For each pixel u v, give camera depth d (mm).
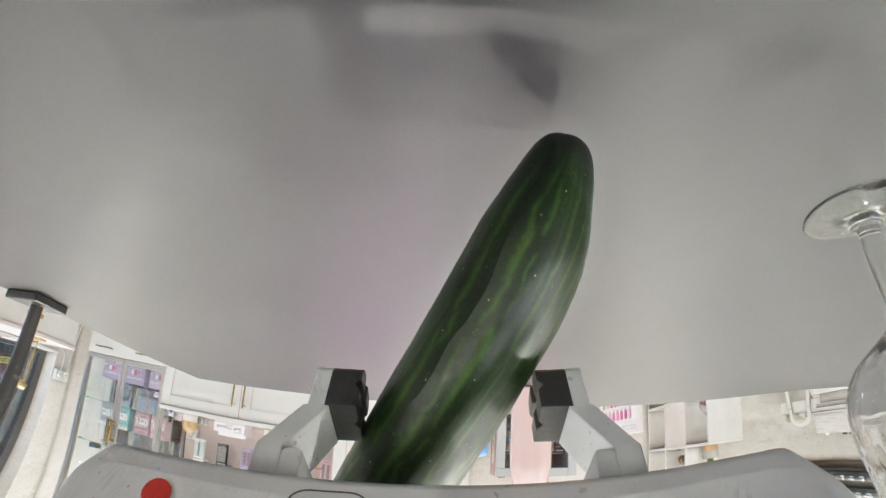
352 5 122
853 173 165
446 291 139
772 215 205
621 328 391
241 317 430
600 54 132
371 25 128
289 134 177
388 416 131
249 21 126
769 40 113
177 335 552
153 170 202
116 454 97
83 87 147
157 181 211
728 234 227
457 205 220
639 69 135
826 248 232
